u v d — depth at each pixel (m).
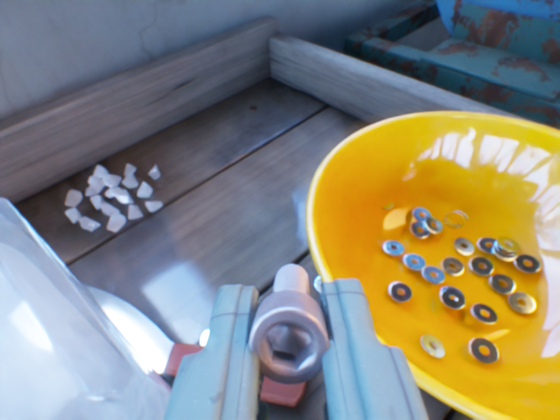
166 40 0.501
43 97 0.432
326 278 0.196
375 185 0.317
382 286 0.281
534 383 0.213
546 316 0.253
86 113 0.402
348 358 0.067
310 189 0.247
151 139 0.478
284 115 0.496
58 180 0.423
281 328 0.079
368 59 0.613
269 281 0.311
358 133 0.288
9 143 0.364
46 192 0.416
